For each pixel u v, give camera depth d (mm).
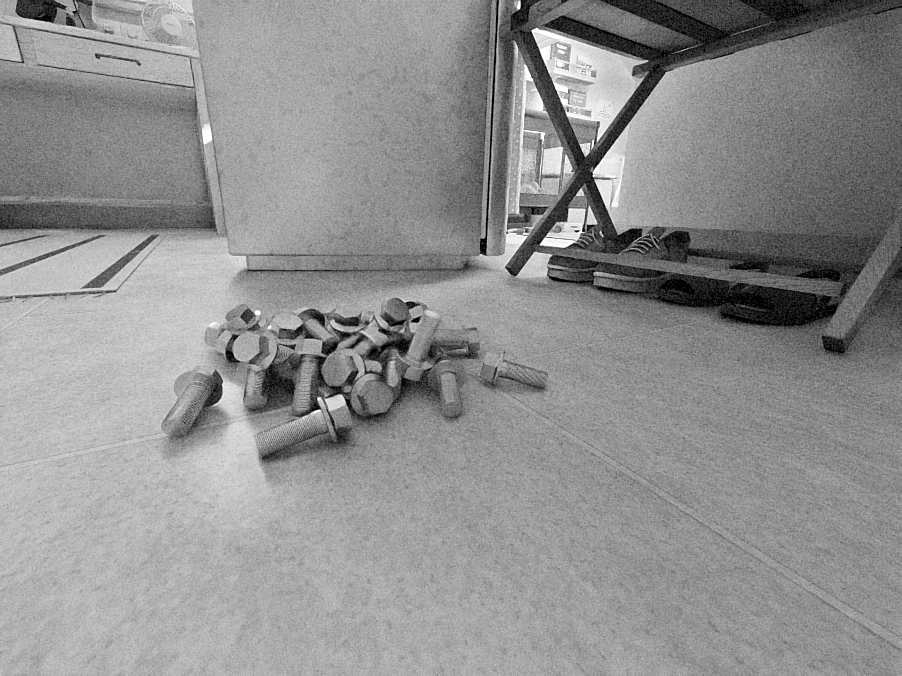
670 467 247
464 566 175
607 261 755
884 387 372
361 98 828
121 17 1949
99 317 526
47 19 1791
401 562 176
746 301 647
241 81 777
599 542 189
